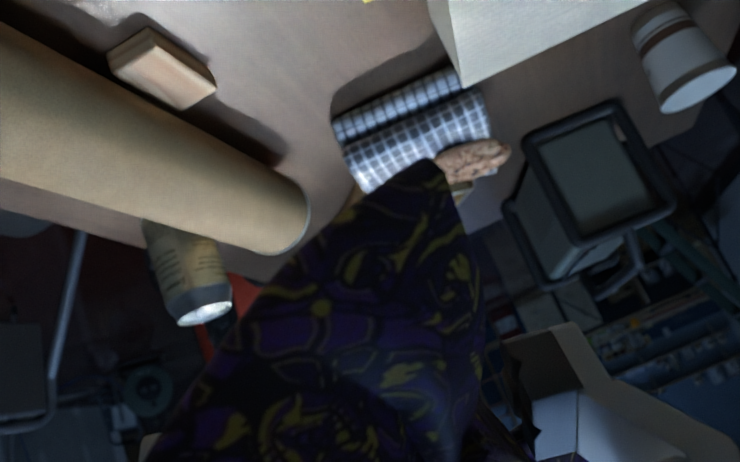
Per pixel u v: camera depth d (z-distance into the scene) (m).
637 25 0.756
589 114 0.949
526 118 0.901
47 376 1.272
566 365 0.125
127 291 3.103
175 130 0.514
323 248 0.094
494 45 0.532
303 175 0.792
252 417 0.096
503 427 0.137
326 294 0.096
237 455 0.097
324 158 0.772
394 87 0.683
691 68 0.710
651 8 0.745
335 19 0.543
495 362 9.227
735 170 5.995
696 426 0.110
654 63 0.740
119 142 0.452
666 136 1.256
